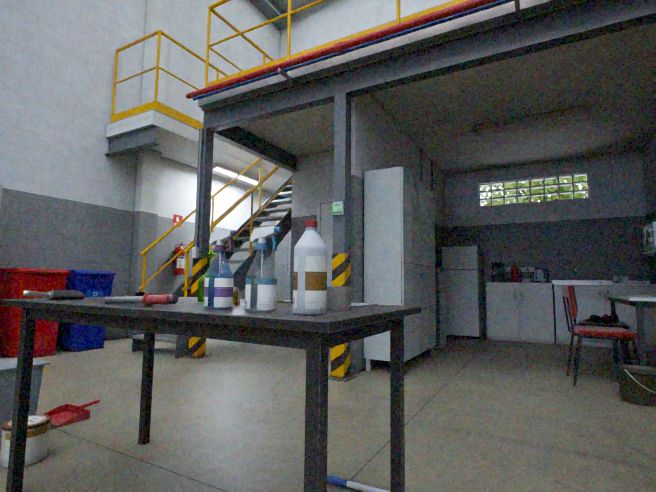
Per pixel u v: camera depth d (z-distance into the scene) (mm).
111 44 5587
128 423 2255
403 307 1332
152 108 5070
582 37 2753
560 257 6065
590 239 5893
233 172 6934
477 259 6065
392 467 1330
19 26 4596
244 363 3966
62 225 4932
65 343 4535
